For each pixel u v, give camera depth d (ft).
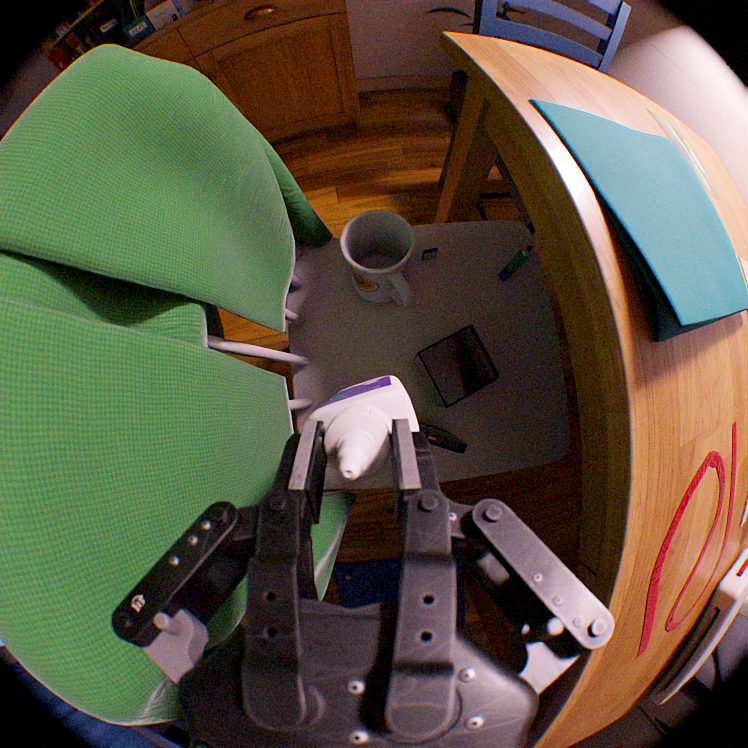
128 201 0.357
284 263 1.068
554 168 0.468
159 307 0.509
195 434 0.513
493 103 0.558
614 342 0.443
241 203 0.715
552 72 0.499
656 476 0.399
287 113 2.566
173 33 0.751
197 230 0.560
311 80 2.107
